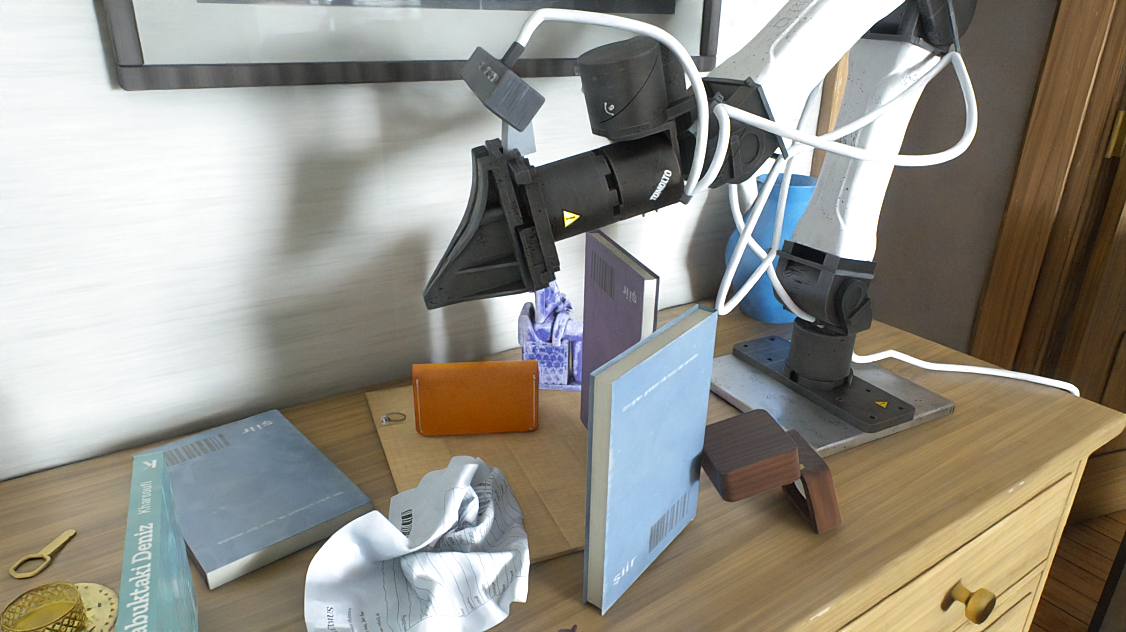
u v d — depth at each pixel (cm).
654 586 51.8
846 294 69.0
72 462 64.4
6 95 53.7
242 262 67.1
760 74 55.7
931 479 64.7
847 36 59.9
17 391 60.3
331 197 69.8
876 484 63.8
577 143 83.8
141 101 58.6
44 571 51.8
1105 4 156.5
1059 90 166.8
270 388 72.5
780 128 51.9
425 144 73.4
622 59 48.4
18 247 57.1
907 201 211.8
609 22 49.8
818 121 106.4
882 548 56.1
